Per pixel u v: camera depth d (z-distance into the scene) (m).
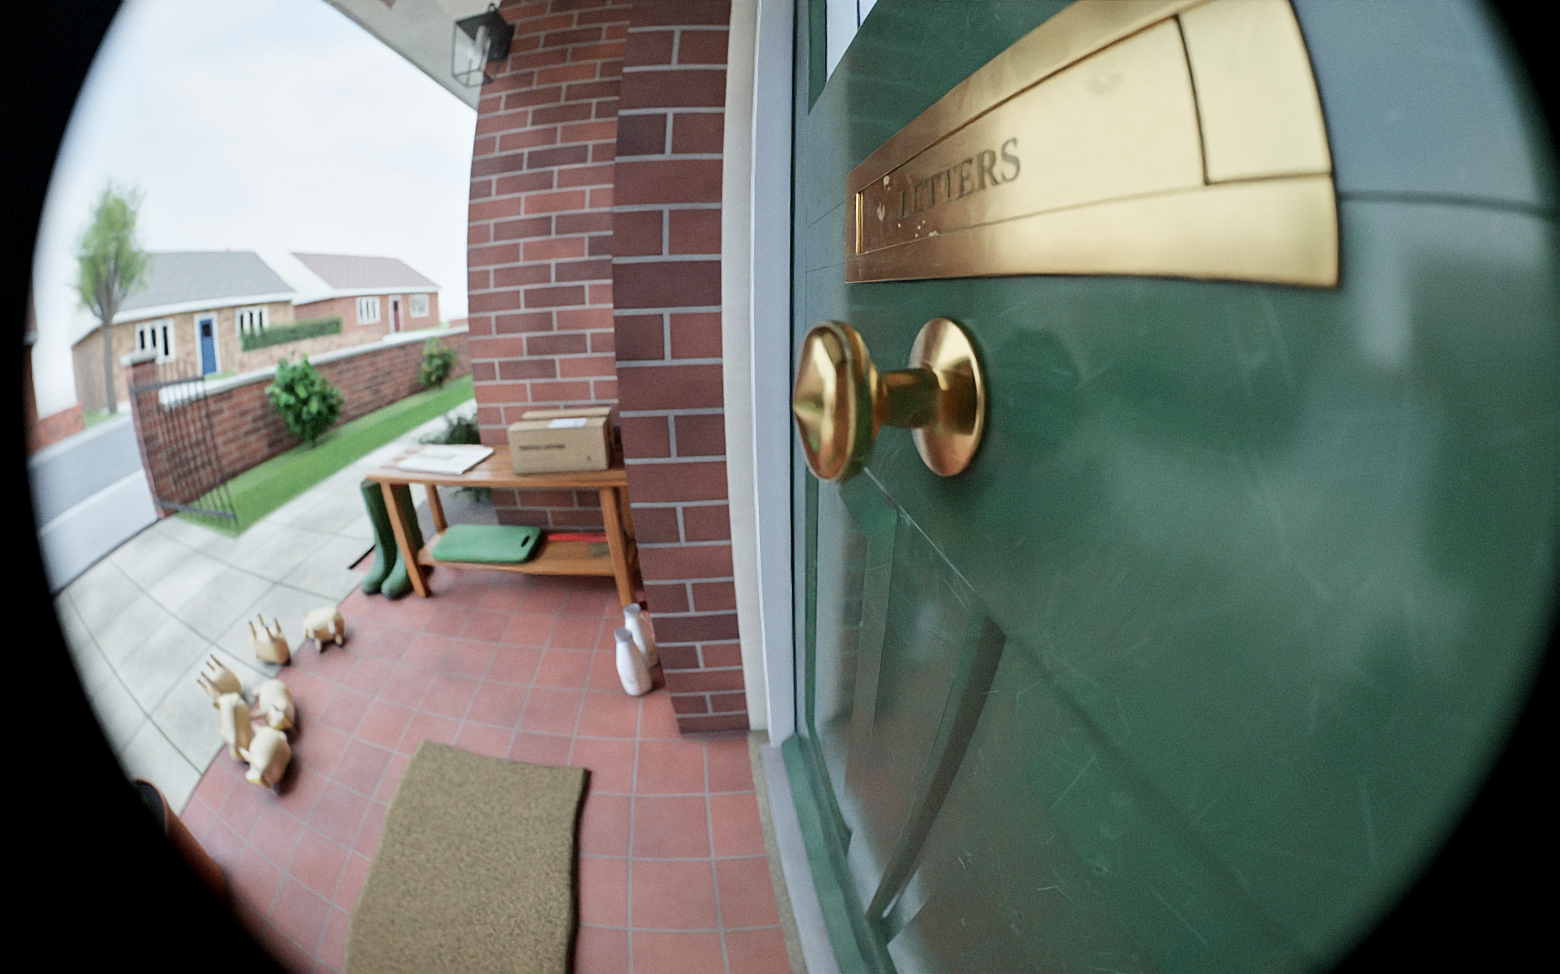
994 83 0.131
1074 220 0.107
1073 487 0.118
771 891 0.430
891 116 0.235
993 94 0.133
